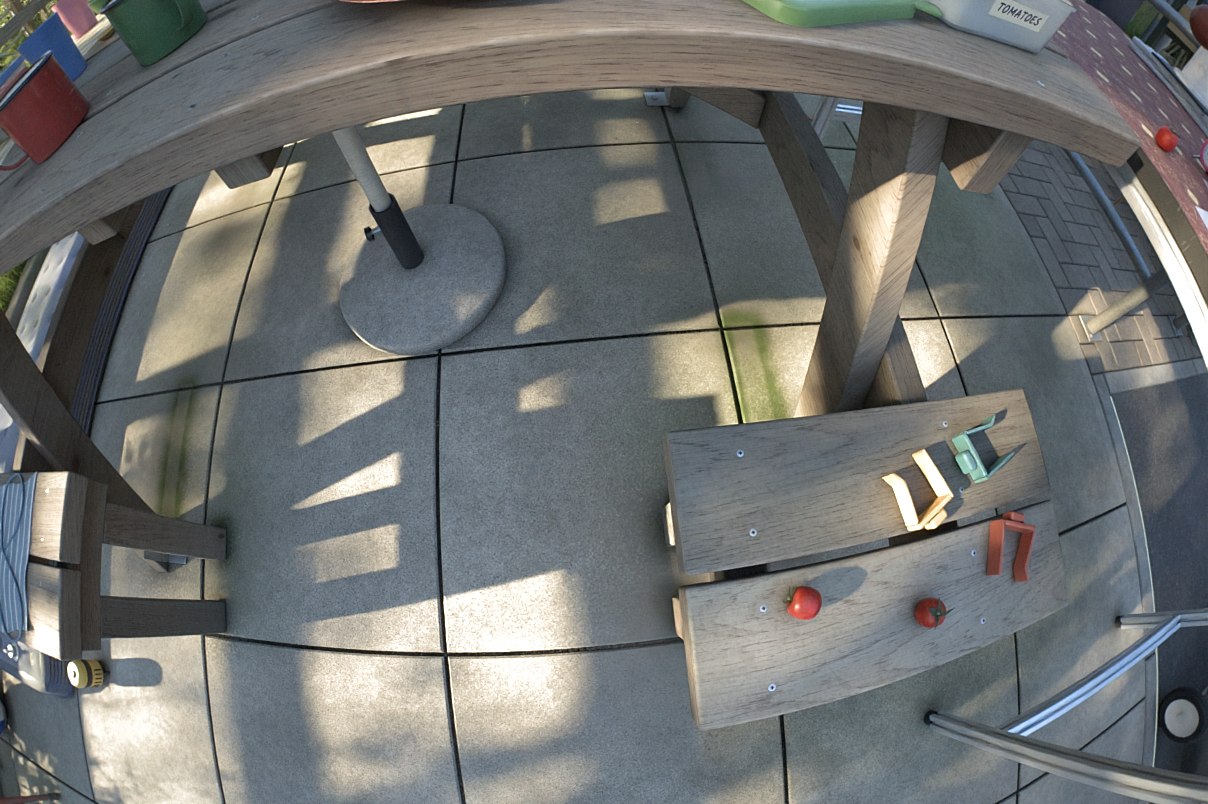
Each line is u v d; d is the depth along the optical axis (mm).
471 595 803
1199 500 793
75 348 611
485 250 999
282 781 643
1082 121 226
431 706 727
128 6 191
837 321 553
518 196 1124
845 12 216
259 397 939
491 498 867
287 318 1010
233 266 1078
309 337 991
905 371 511
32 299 976
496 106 1265
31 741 534
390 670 748
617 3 222
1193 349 1003
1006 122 248
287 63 215
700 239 1081
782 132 696
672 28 211
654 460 891
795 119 671
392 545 833
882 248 434
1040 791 579
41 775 497
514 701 736
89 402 906
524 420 920
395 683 739
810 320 1000
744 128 1227
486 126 1230
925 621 353
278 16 250
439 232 1002
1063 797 557
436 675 748
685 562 403
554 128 1219
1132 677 642
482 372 956
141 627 526
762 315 1002
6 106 153
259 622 765
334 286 1039
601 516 855
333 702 718
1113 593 737
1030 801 574
